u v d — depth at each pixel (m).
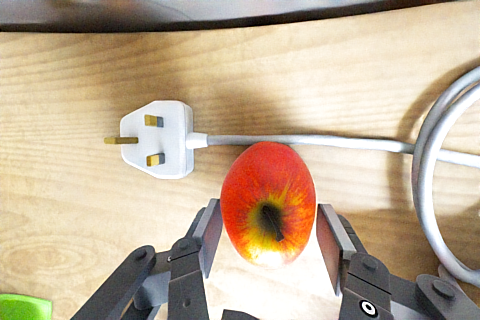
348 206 0.157
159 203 0.177
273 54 0.154
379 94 0.148
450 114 0.130
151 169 0.146
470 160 0.139
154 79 0.167
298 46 0.151
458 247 0.151
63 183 0.186
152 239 0.180
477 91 0.129
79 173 0.183
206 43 0.159
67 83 0.177
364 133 0.151
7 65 0.181
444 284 0.070
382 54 0.145
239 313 0.066
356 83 0.149
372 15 0.144
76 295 0.194
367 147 0.145
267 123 0.159
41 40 0.176
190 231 0.109
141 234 0.181
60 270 0.194
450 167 0.147
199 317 0.059
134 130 0.144
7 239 0.197
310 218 0.108
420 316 0.069
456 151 0.145
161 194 0.176
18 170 0.190
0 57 0.181
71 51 0.173
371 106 0.149
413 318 0.070
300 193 0.105
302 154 0.158
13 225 0.195
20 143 0.187
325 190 0.158
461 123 0.144
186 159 0.150
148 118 0.124
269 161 0.107
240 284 0.174
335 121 0.152
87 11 0.183
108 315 0.068
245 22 0.191
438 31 0.141
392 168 0.151
